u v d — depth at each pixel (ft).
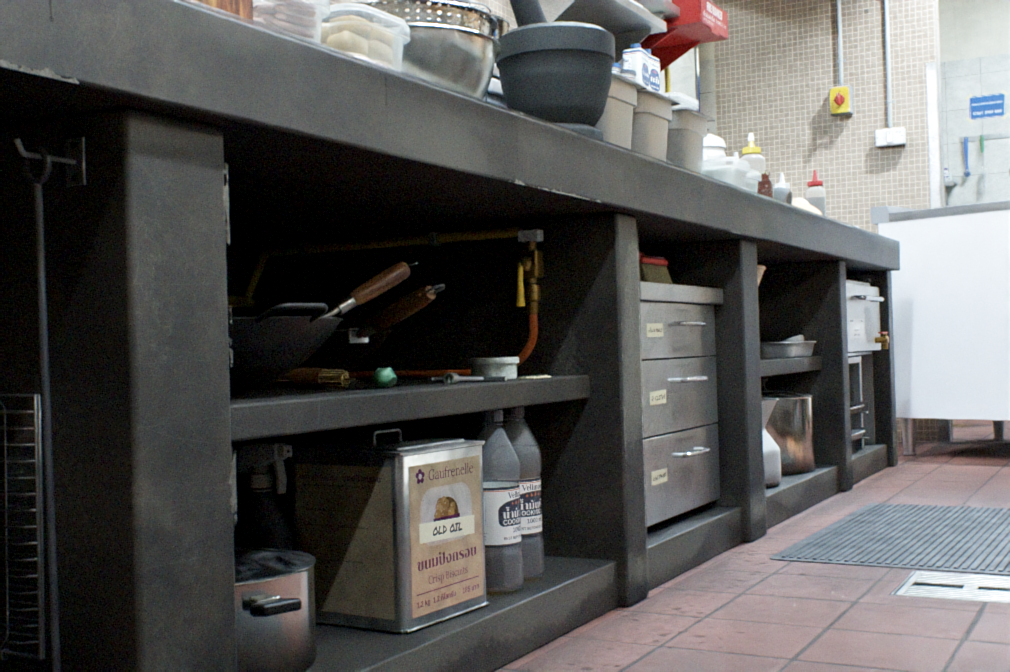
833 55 17.089
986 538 8.511
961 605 6.503
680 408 8.048
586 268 6.792
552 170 5.767
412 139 4.678
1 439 3.772
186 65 3.588
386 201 5.948
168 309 3.626
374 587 5.180
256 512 5.361
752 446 8.789
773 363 10.038
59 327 3.644
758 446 8.921
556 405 6.886
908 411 14.512
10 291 3.749
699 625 6.221
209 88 3.673
